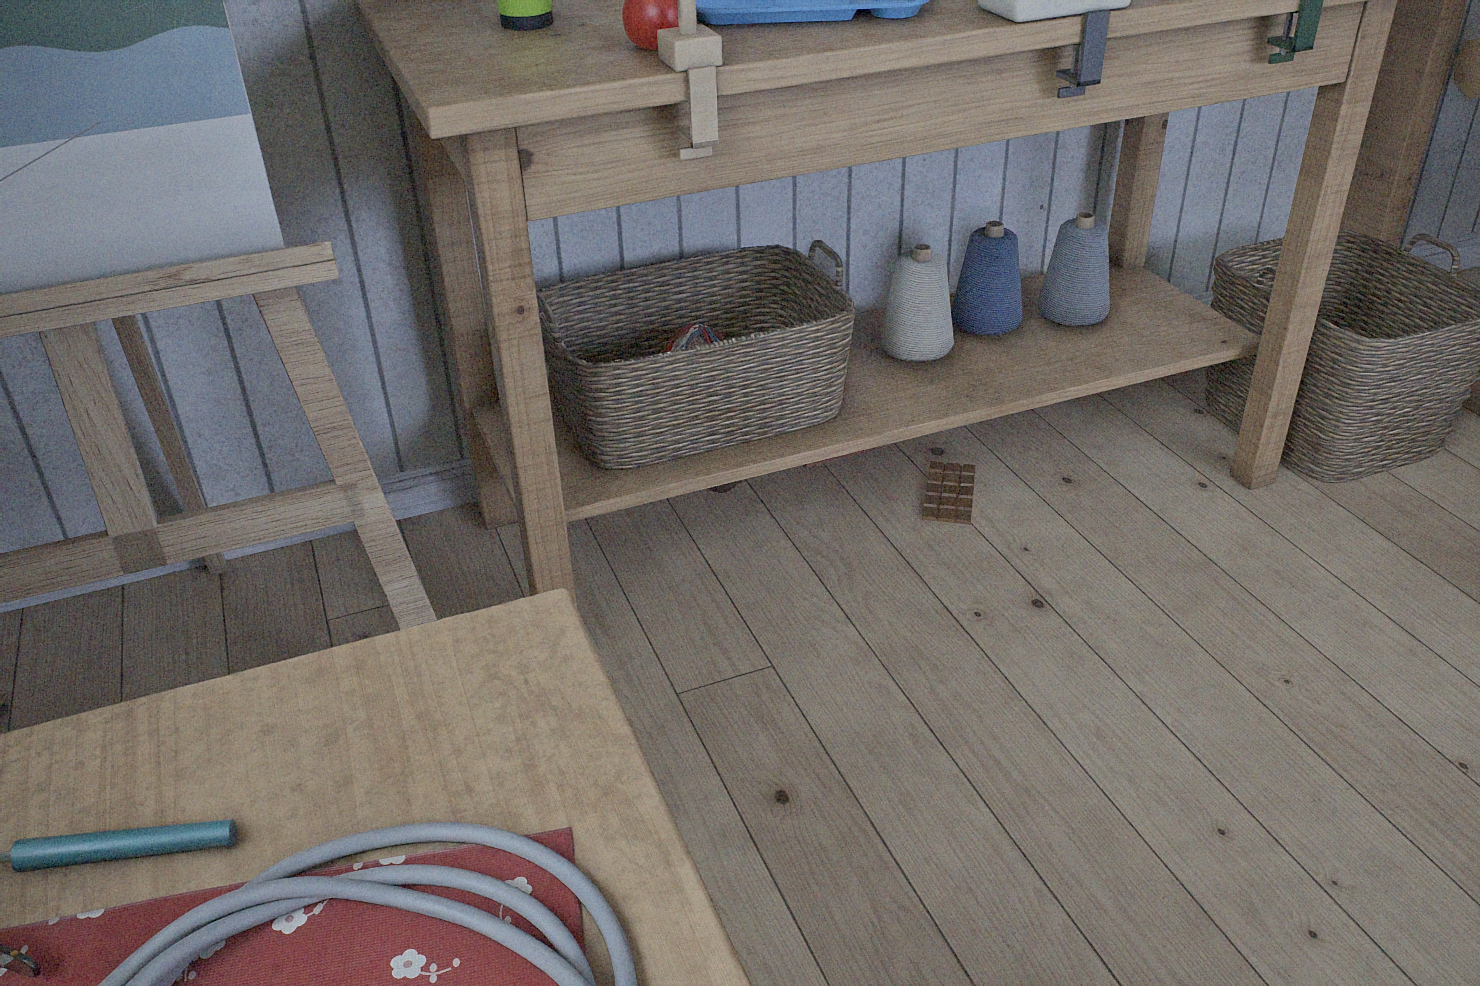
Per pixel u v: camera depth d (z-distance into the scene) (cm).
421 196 173.9
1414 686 160.7
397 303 180.6
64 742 53.8
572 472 167.3
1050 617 173.9
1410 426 195.8
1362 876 136.7
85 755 53.1
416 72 126.1
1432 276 202.5
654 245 191.0
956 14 139.1
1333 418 191.8
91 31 103.7
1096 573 181.7
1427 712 156.9
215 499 185.7
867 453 209.9
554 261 186.3
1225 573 180.8
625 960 43.3
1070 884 136.9
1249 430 194.4
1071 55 144.9
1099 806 145.9
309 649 172.7
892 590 179.7
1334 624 171.0
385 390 186.8
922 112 141.5
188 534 124.1
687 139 128.1
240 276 111.7
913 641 170.6
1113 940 131.0
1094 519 192.6
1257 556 183.9
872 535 190.8
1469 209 254.8
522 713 54.5
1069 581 180.3
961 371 187.0
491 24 141.2
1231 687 161.5
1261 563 182.5
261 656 171.7
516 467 145.4
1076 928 132.3
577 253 187.0
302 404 123.4
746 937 132.5
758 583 181.9
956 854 140.7
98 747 53.5
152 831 48.2
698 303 187.2
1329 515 191.8
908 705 160.4
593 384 158.5
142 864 48.2
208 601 182.0
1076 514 193.8
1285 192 233.6
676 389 162.4
